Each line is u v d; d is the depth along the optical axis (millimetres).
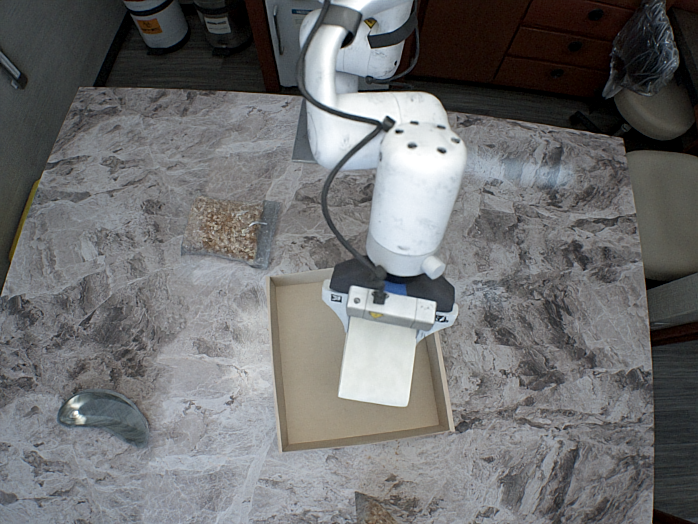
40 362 728
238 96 933
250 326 759
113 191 851
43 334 747
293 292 774
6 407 696
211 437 693
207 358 739
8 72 1356
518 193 853
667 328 1407
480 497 660
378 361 498
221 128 903
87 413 698
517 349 746
